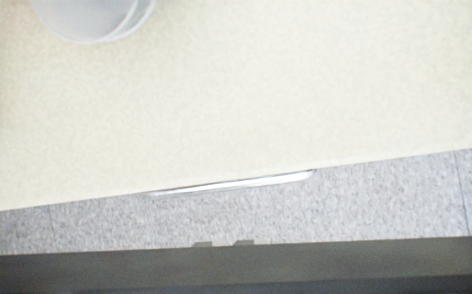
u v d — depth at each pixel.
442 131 0.490
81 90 0.571
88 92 0.569
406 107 0.496
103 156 0.571
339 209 1.514
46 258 0.216
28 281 0.204
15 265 0.213
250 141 0.532
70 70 0.572
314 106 0.515
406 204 1.471
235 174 0.539
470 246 0.214
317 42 0.510
